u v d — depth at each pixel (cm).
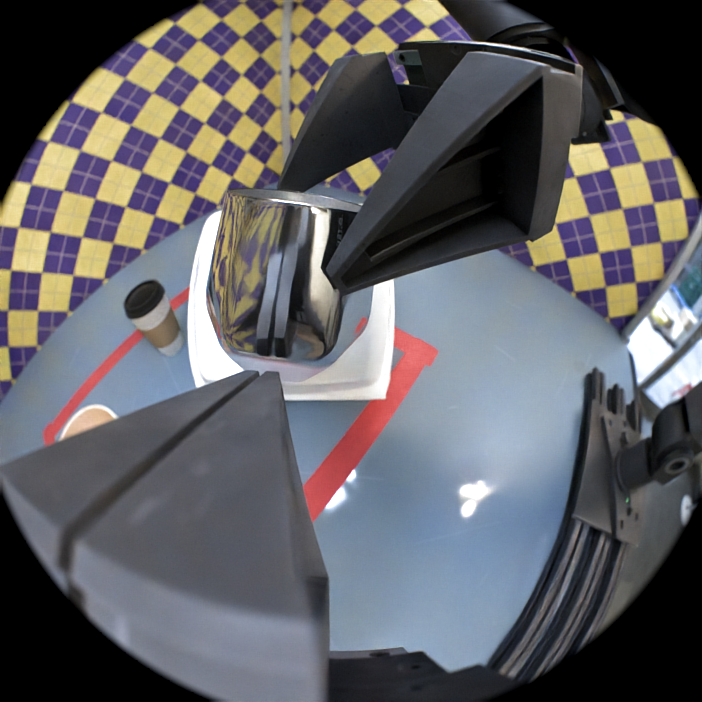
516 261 55.6
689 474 77.3
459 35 23.5
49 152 15.2
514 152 5.6
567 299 49.1
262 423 5.0
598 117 6.4
